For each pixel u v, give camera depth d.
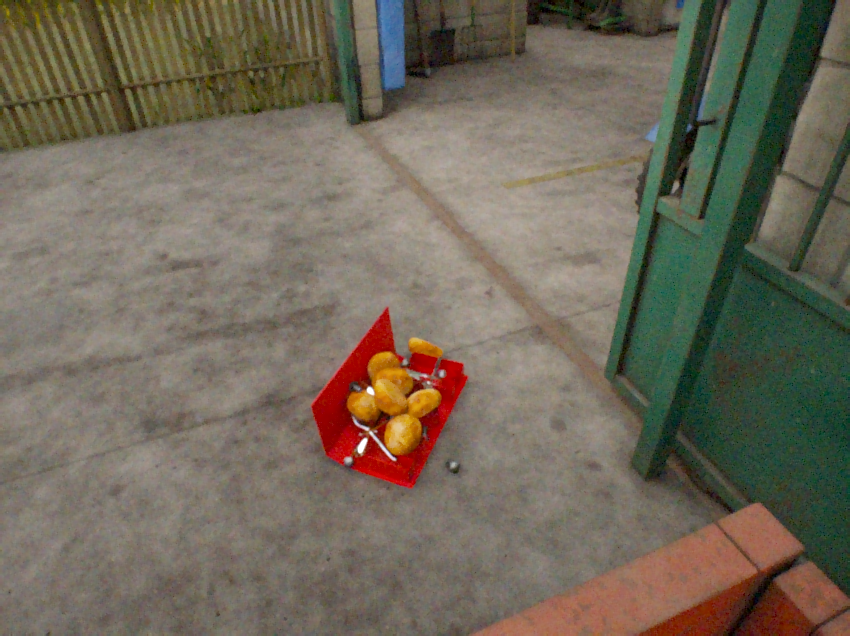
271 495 1.455
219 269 2.347
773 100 0.863
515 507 1.402
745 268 1.132
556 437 1.575
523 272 2.248
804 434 1.098
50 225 2.734
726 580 0.257
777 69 0.838
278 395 1.745
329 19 3.945
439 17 4.749
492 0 4.833
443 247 2.424
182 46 3.712
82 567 1.309
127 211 2.823
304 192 2.920
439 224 2.590
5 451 1.598
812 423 1.075
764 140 0.906
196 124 3.877
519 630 0.243
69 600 1.246
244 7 3.720
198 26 3.682
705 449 1.379
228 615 1.212
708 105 1.095
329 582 1.265
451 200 2.784
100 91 3.650
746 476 1.272
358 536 1.354
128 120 3.778
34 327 2.070
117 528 1.390
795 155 1.037
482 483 1.462
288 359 1.878
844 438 1.018
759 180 0.957
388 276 2.258
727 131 1.084
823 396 1.038
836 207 0.991
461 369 1.725
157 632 1.186
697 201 1.184
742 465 1.275
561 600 0.253
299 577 1.276
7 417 1.706
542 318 1.999
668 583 0.257
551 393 1.711
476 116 3.789
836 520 1.076
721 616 0.279
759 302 1.121
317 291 2.192
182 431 1.640
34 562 1.321
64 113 3.668
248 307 2.123
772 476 1.200
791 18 0.797
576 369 1.791
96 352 1.942
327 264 2.347
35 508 1.442
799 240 1.076
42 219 2.790
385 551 1.321
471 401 1.697
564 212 2.643
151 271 2.355
